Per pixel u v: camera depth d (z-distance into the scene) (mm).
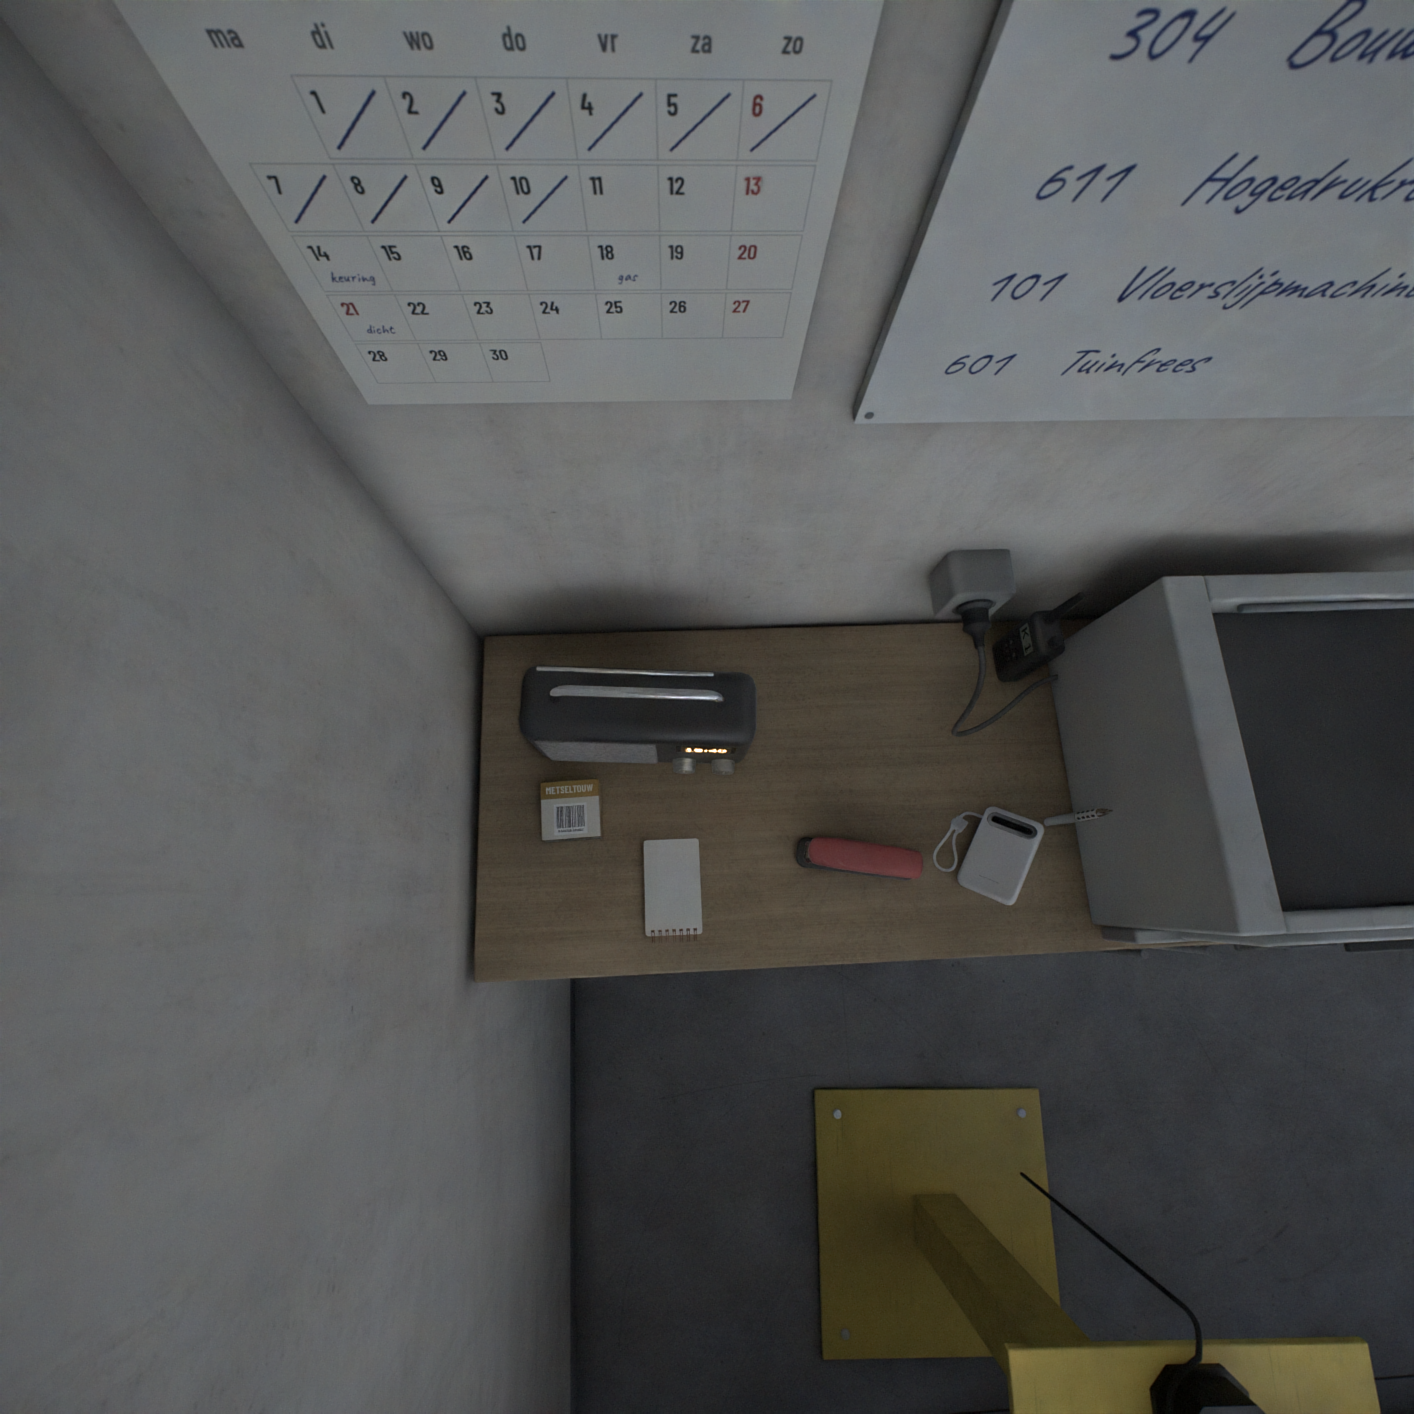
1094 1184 1587
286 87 290
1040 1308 1130
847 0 270
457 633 821
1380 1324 1542
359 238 357
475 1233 808
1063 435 553
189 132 310
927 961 1690
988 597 737
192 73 284
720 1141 1579
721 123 311
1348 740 692
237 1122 385
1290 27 279
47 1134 270
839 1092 1602
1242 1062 1663
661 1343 1482
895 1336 1491
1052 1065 1645
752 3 270
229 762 389
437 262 373
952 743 889
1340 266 393
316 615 492
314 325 415
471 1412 770
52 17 268
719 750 754
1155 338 439
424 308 401
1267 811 672
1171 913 699
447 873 754
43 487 278
